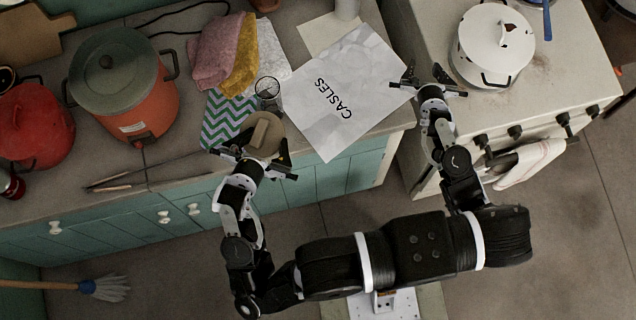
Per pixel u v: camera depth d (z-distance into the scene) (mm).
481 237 879
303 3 1486
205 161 1354
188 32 1453
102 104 1134
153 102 1208
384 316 1551
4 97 1271
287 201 1910
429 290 1583
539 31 1428
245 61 1345
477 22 1285
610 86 1383
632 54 1568
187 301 2025
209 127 1378
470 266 894
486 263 905
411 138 1835
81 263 2059
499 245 887
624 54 1567
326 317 1559
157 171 1345
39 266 1874
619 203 2145
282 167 1049
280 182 1646
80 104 1138
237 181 996
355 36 1455
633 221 2122
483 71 1278
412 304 1561
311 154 1460
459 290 2044
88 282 1818
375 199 2146
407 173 2028
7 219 1303
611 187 2165
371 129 1381
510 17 1292
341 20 1471
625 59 1562
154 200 1480
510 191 2158
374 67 1429
